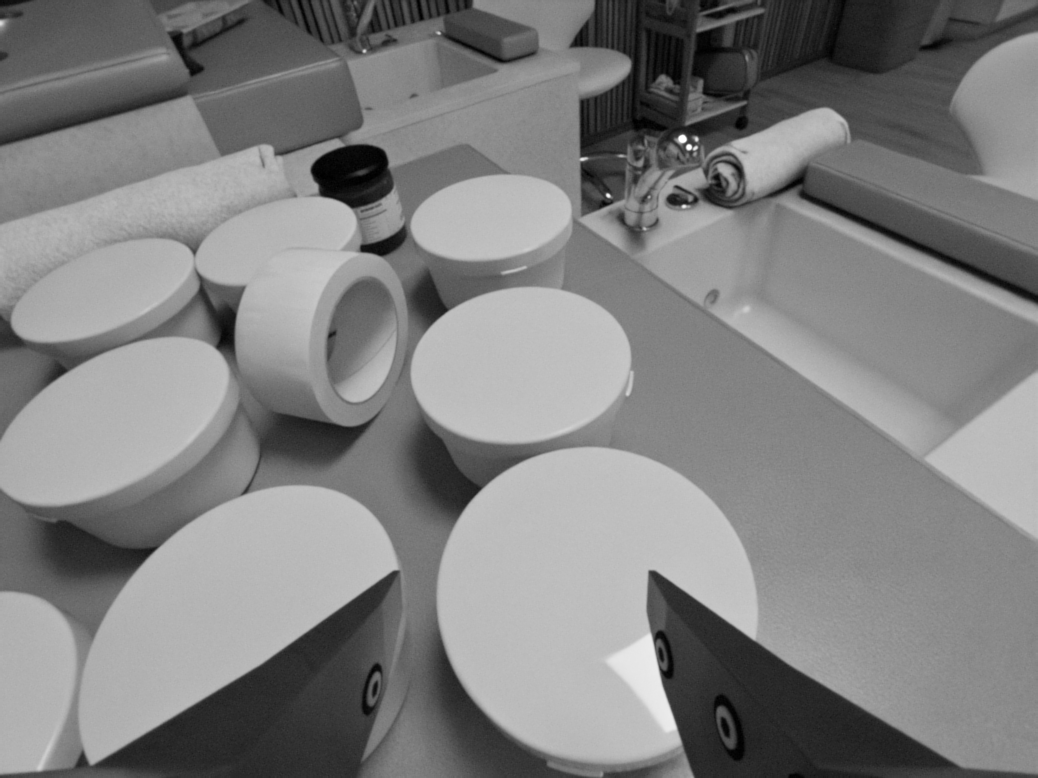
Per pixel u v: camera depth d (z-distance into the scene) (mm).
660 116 2272
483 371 284
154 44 491
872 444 316
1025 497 465
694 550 207
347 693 89
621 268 457
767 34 2584
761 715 72
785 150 792
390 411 368
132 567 308
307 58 976
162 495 283
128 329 355
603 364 281
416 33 1678
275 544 228
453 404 272
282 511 240
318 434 360
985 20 2733
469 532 222
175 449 275
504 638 192
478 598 203
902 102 2414
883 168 747
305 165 978
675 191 842
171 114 513
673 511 219
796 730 67
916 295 704
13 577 309
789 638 246
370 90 1604
